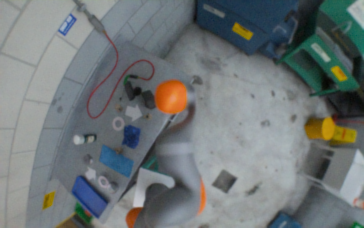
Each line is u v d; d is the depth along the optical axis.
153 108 0.855
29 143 0.550
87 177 0.922
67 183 0.930
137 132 0.910
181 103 0.457
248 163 1.737
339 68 0.902
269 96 1.772
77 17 0.493
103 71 0.945
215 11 1.363
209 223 1.708
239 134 1.766
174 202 0.352
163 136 0.417
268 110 1.762
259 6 0.938
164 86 0.424
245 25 1.296
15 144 0.444
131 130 0.884
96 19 0.571
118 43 0.906
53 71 0.548
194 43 1.866
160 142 0.415
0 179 0.366
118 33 0.860
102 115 0.942
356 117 1.217
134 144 0.874
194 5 1.552
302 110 1.729
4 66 0.271
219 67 1.829
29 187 0.615
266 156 1.727
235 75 1.812
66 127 0.852
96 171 0.922
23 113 0.453
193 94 0.482
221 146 1.770
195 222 1.720
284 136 1.727
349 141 1.132
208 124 1.794
